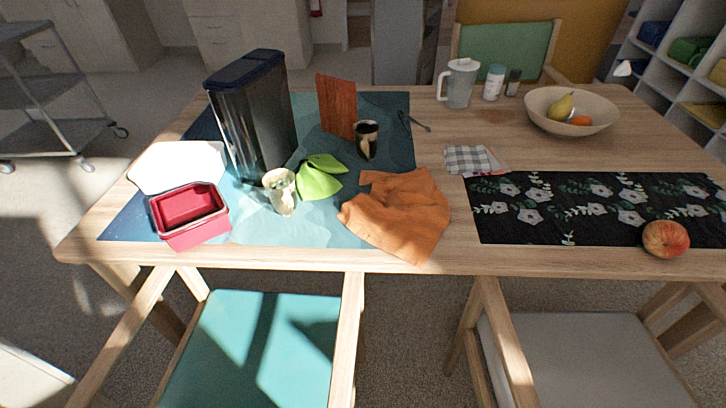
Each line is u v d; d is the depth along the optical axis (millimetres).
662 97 2033
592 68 1960
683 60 1730
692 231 768
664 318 1389
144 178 881
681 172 924
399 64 2450
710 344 1305
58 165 2399
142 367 1321
